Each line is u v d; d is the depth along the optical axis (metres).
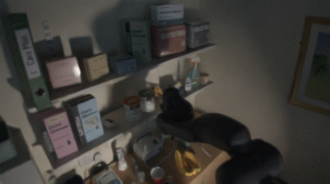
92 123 0.891
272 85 1.250
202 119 0.646
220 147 0.567
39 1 0.747
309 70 1.047
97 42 0.990
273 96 1.267
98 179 1.094
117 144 1.299
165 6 1.034
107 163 1.284
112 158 1.303
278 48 1.147
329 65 0.960
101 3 0.941
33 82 0.591
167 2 1.241
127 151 1.388
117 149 1.185
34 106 0.648
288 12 1.038
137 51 1.031
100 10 0.949
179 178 1.167
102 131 0.967
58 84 0.750
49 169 0.994
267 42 1.185
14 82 0.768
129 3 1.051
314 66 1.020
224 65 1.472
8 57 0.726
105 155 1.251
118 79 0.872
